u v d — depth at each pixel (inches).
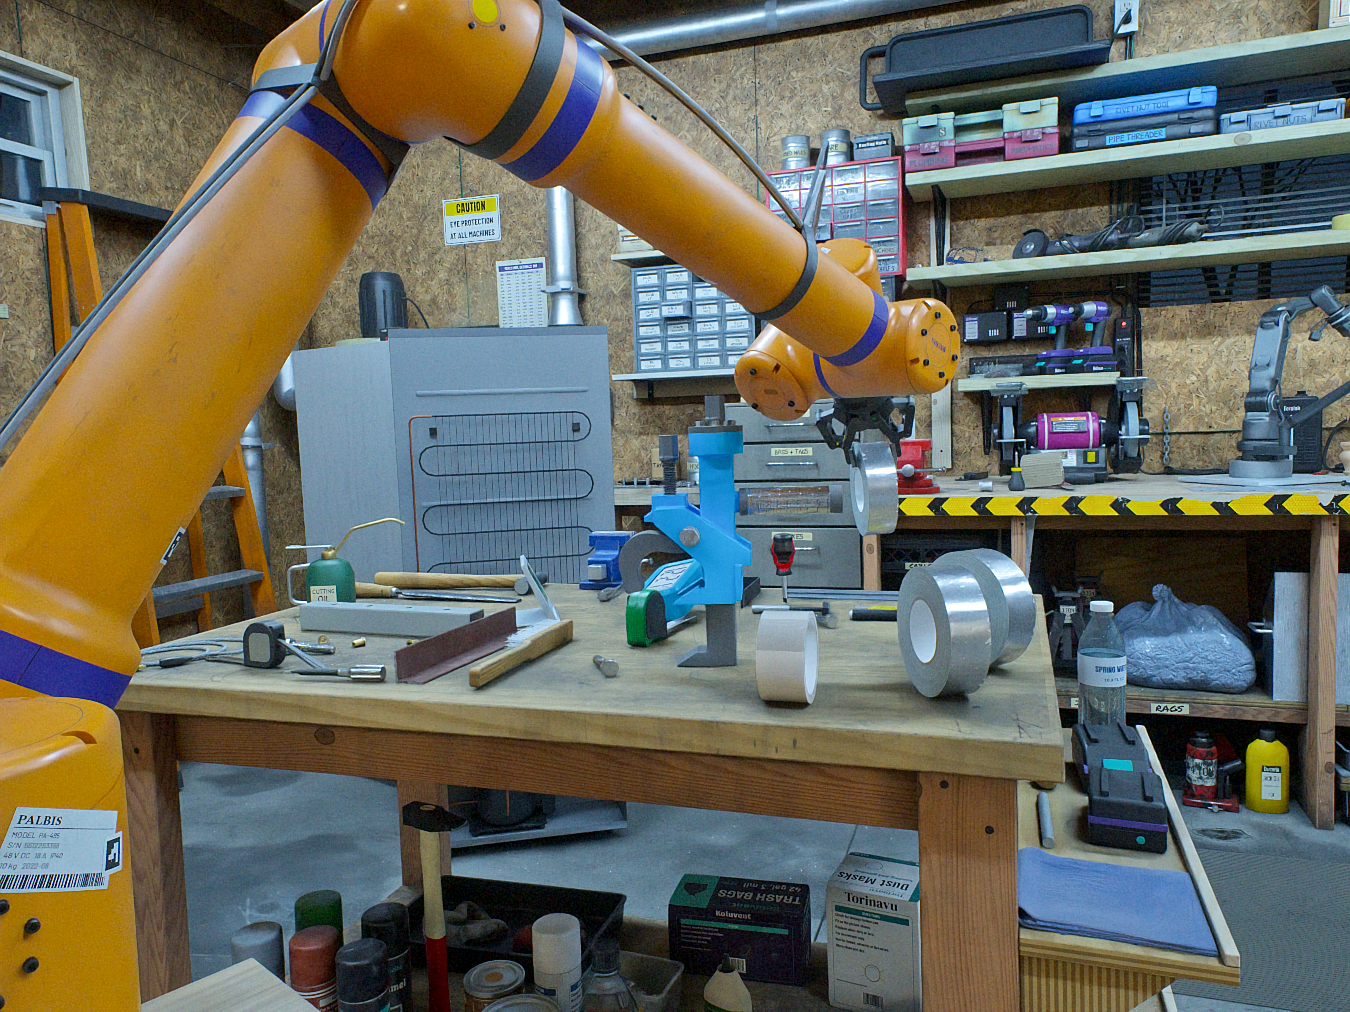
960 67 117.86
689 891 64.41
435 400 96.49
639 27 142.84
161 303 27.70
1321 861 94.90
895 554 120.33
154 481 27.18
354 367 118.44
